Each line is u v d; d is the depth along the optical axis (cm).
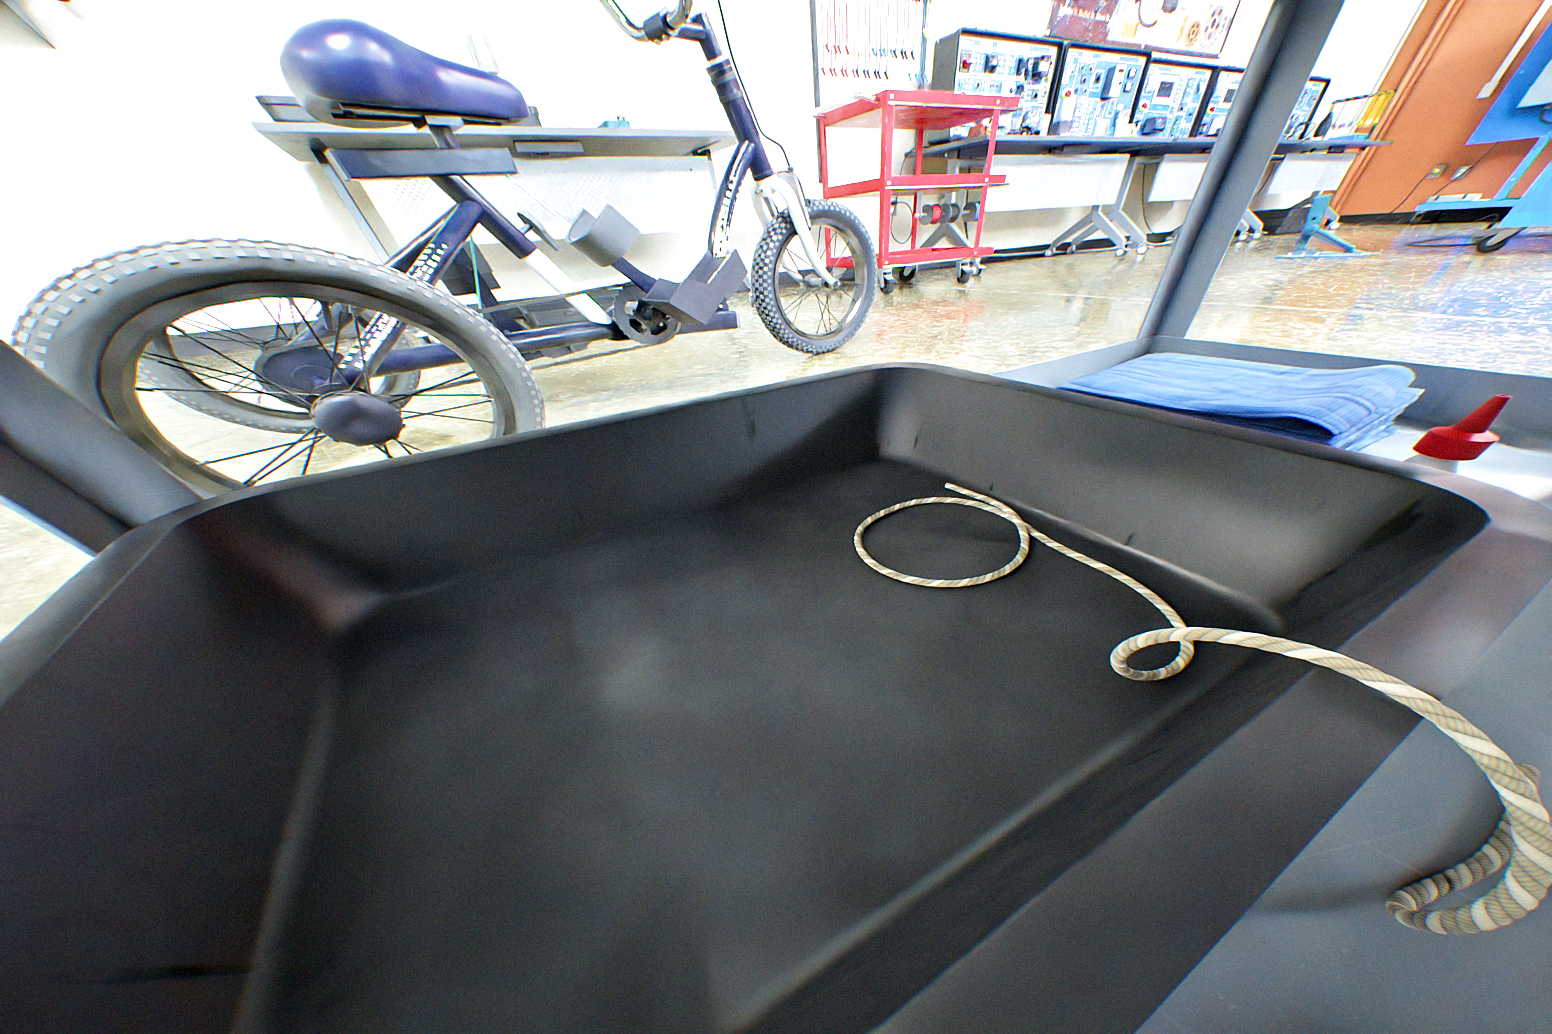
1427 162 455.9
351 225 195.3
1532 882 8.8
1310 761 8.9
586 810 16.3
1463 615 11.7
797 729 18.5
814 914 13.4
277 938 13.6
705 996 12.1
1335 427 29.5
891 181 200.9
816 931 13.1
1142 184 379.2
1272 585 21.7
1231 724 10.4
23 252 163.3
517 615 25.3
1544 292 141.1
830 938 13.0
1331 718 9.6
